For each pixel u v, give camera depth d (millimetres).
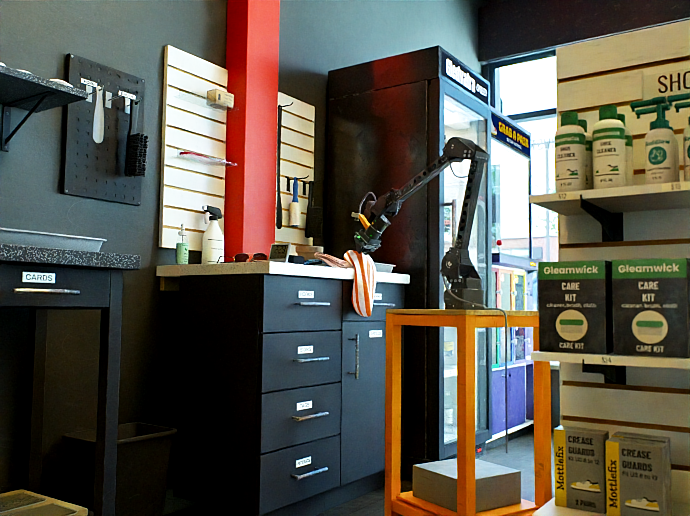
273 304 2196
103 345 1799
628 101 1449
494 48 4955
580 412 1459
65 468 2134
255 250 2732
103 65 2275
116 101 2314
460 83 3182
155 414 2436
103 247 2276
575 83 1512
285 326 2243
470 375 1936
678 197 1226
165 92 2505
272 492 2163
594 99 1486
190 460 2295
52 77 2139
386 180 3113
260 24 2800
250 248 2707
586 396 1454
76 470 2035
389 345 2231
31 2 2088
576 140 1290
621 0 4461
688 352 1152
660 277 1183
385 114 3140
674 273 1171
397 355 2227
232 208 2716
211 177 2678
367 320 2667
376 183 3144
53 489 2098
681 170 1377
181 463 2319
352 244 3198
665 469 1179
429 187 2997
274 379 2189
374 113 3176
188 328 2343
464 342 1937
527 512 2068
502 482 2084
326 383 2520
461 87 3190
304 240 3168
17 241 1643
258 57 2783
